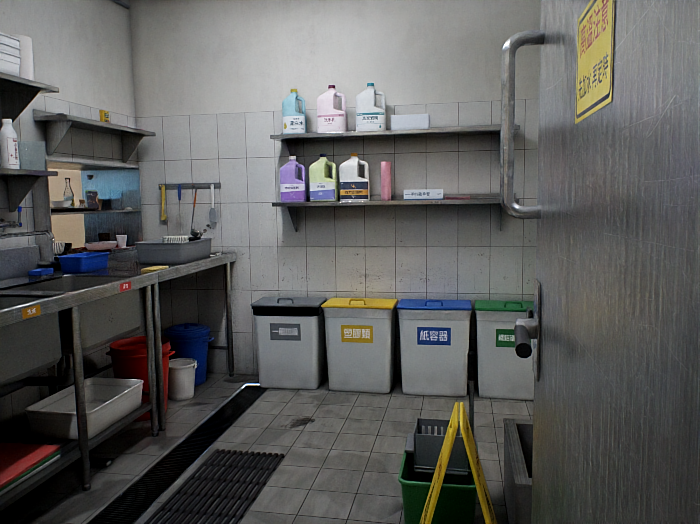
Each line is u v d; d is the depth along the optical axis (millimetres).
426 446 2211
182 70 3927
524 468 1967
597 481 434
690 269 259
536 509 783
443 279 3745
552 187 656
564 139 580
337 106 3653
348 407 3407
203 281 4066
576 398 514
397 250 3782
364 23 3664
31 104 3056
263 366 3760
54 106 3228
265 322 3715
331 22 3703
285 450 2839
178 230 4060
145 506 2350
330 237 3857
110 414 2700
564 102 581
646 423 320
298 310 3662
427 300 3523
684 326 266
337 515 2250
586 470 472
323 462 2704
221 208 3981
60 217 4225
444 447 1778
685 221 265
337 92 3744
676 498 275
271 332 3717
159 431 3099
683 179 268
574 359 524
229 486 2474
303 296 3938
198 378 3847
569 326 549
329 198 3641
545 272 708
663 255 294
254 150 3892
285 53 3781
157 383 3073
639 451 332
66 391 2865
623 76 368
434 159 3674
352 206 3807
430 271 3756
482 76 3564
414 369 3574
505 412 3288
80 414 2434
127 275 2951
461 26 3556
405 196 3539
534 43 732
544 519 707
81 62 3455
